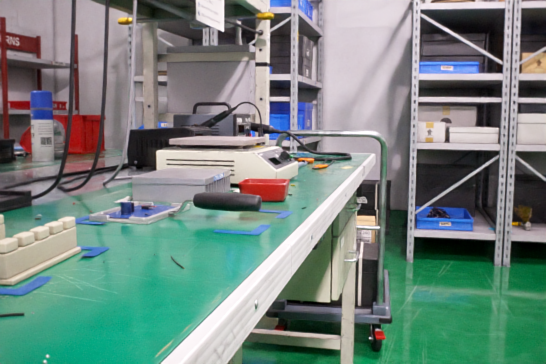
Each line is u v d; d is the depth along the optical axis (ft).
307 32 15.461
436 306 9.489
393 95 16.072
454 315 9.053
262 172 3.368
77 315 1.220
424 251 13.376
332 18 16.199
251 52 6.609
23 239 1.489
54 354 1.017
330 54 16.314
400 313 9.154
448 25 13.942
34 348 1.042
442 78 11.950
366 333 8.305
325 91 16.451
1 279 1.422
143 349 1.048
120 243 1.913
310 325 8.621
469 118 13.238
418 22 11.918
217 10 4.720
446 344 7.889
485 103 15.409
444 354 7.553
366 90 16.211
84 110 18.062
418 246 13.890
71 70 2.639
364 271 7.755
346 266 5.648
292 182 3.686
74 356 1.011
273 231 2.134
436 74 11.966
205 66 6.751
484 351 7.641
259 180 3.037
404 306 9.493
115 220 2.278
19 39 16.181
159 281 1.481
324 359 7.405
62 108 16.368
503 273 11.486
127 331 1.134
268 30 6.477
